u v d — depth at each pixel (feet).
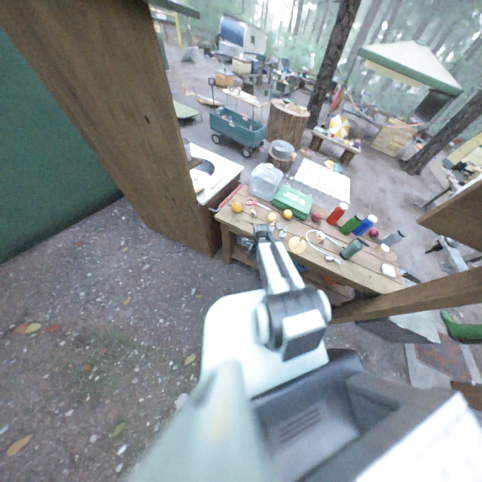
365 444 0.678
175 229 4.451
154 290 4.215
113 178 3.544
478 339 5.225
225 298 1.535
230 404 0.428
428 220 1.720
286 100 11.609
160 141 2.249
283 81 17.066
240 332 1.392
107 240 4.664
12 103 2.845
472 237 1.687
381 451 0.630
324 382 1.308
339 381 1.339
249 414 0.390
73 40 1.651
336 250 3.537
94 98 2.104
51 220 3.954
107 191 4.836
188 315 4.073
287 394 1.205
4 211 3.255
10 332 3.151
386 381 1.137
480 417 4.361
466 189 1.439
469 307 6.882
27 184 3.379
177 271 4.656
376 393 1.049
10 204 3.287
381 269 3.543
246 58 19.274
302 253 3.234
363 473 0.569
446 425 0.715
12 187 3.219
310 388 1.261
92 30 1.520
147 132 2.212
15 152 3.085
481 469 0.655
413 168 15.829
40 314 3.408
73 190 4.106
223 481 0.200
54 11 1.516
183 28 33.741
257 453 0.254
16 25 1.749
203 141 9.476
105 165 3.256
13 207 3.338
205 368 1.198
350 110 17.404
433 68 13.461
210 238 4.343
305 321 1.040
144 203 3.925
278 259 1.476
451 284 2.085
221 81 16.586
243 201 3.716
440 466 0.629
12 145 3.023
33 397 2.775
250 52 28.264
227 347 1.305
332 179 10.835
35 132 3.201
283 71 20.231
